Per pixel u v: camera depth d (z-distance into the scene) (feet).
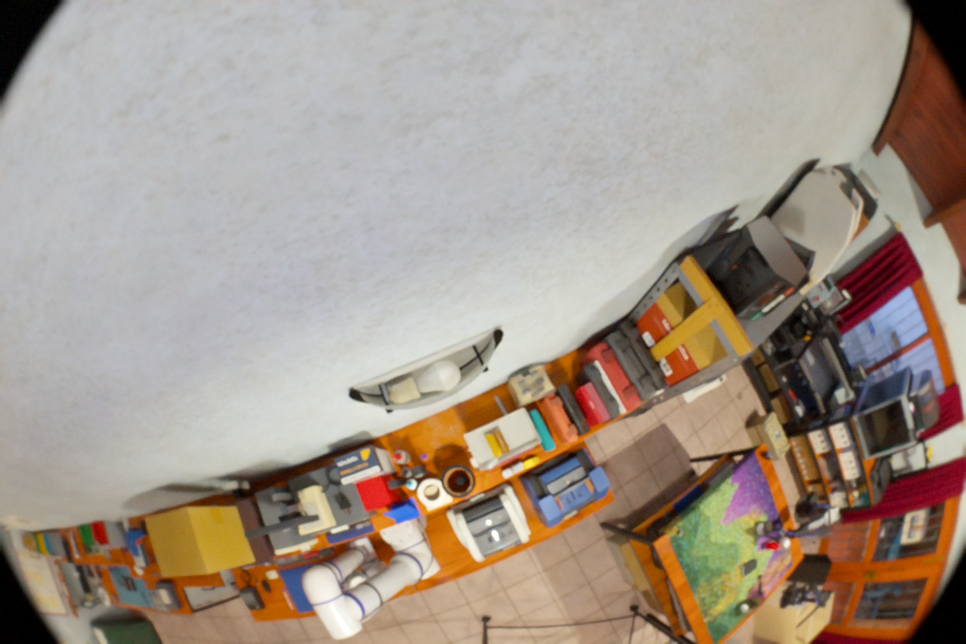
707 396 8.631
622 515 7.246
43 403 0.448
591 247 1.719
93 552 2.149
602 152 1.070
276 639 5.066
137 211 0.448
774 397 8.028
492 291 1.663
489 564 4.758
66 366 0.506
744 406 8.447
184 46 0.257
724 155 1.402
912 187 2.303
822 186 1.957
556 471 4.627
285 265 0.889
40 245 0.235
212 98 0.389
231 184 0.579
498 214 1.160
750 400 8.526
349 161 0.712
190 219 0.574
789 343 6.797
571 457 4.997
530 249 1.470
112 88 0.198
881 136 2.452
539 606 6.203
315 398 1.813
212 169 0.517
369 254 1.040
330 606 2.310
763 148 1.491
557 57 0.659
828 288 5.483
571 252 1.669
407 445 3.352
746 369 9.002
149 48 0.202
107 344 0.624
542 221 1.316
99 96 0.182
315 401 1.851
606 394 3.190
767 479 4.771
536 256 1.549
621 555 6.121
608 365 3.257
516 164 0.973
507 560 6.794
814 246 2.350
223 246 0.701
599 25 0.587
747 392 8.649
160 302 0.688
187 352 0.924
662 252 2.327
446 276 1.364
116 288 0.534
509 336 2.380
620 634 5.643
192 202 0.544
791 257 1.877
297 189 0.700
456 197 0.997
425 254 1.178
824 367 6.435
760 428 7.439
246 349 1.113
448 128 0.757
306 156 0.637
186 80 0.318
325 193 0.757
